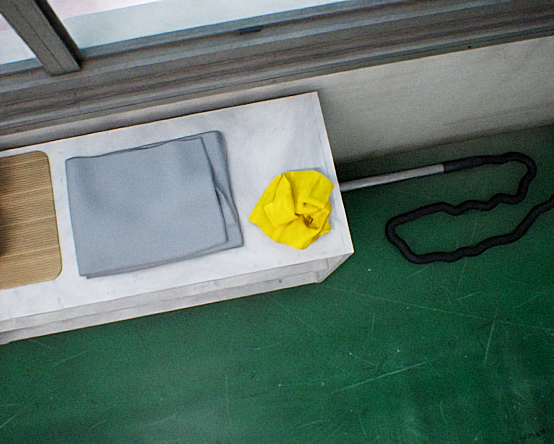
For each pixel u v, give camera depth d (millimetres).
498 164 2031
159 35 1166
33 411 1874
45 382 1893
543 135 2074
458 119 1794
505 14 1211
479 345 1922
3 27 1648
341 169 2045
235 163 1258
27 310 1192
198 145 1247
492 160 2017
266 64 1204
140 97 1189
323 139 1270
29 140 1296
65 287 1202
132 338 1924
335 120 1581
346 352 1917
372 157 2041
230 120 1278
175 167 1222
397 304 1949
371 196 2026
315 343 1923
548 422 1871
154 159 1240
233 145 1267
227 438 1860
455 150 2061
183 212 1207
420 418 1874
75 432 1861
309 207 1163
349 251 1220
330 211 1195
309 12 1176
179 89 1193
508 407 1881
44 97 1170
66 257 1215
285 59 1199
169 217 1207
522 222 1983
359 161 2052
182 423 1869
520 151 2061
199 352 1915
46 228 1224
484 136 2059
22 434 1859
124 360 1909
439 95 1545
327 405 1882
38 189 1241
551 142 2069
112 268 1190
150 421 1870
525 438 1861
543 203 1974
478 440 1860
